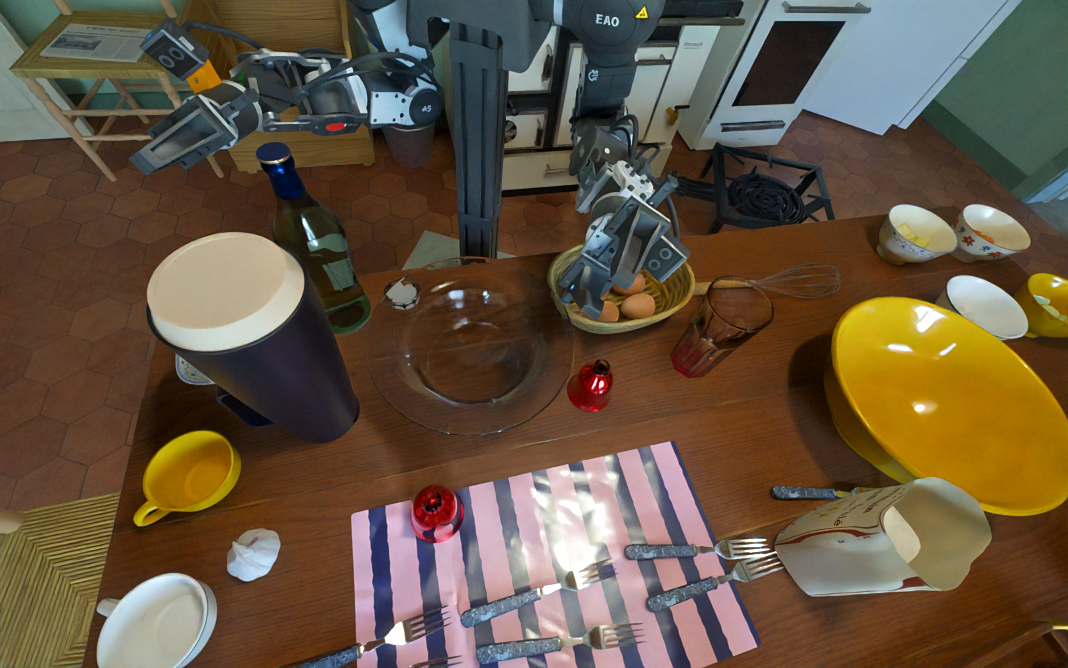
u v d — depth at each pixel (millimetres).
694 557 550
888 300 650
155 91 1961
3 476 1179
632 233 381
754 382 698
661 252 481
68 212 1672
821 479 623
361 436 587
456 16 482
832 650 512
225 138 452
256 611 475
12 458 1205
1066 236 2263
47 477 1189
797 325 771
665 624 507
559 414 634
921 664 514
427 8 484
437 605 494
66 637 684
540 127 1592
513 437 609
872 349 696
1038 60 2254
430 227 1828
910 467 507
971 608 553
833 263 865
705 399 672
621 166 502
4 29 1543
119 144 1896
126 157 1859
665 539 557
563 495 573
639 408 653
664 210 2041
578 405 636
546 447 606
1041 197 2372
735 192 1941
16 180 1729
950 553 449
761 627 517
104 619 458
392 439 590
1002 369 625
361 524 530
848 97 2503
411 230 1808
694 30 1485
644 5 432
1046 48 2220
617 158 553
